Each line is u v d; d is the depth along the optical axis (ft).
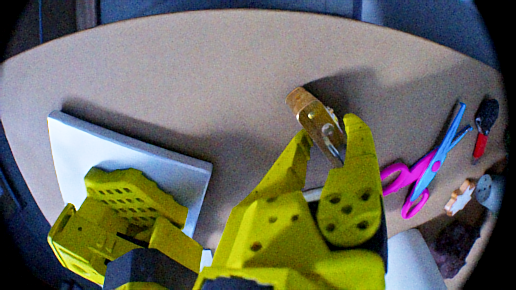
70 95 0.470
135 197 0.480
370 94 0.478
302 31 0.418
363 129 0.353
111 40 0.415
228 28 0.417
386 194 0.584
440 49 0.409
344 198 0.216
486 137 0.502
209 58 0.445
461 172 0.607
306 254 0.190
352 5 2.790
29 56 0.403
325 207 0.221
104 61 0.436
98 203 0.494
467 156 0.572
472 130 0.519
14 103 0.467
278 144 0.539
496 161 0.597
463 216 0.762
